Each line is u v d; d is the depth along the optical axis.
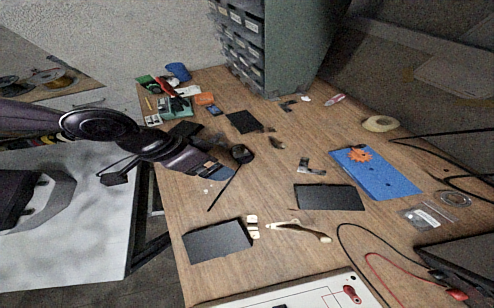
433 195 0.283
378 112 0.405
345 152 0.332
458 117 0.279
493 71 0.209
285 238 0.271
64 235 0.318
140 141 0.155
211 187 0.340
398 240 0.253
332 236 0.265
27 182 0.336
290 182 0.326
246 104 0.479
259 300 0.221
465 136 0.286
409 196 0.287
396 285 0.224
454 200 0.275
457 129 0.290
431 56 0.262
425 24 0.246
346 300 0.211
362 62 0.369
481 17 0.200
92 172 0.401
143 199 0.377
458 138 0.297
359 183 0.298
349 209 0.265
